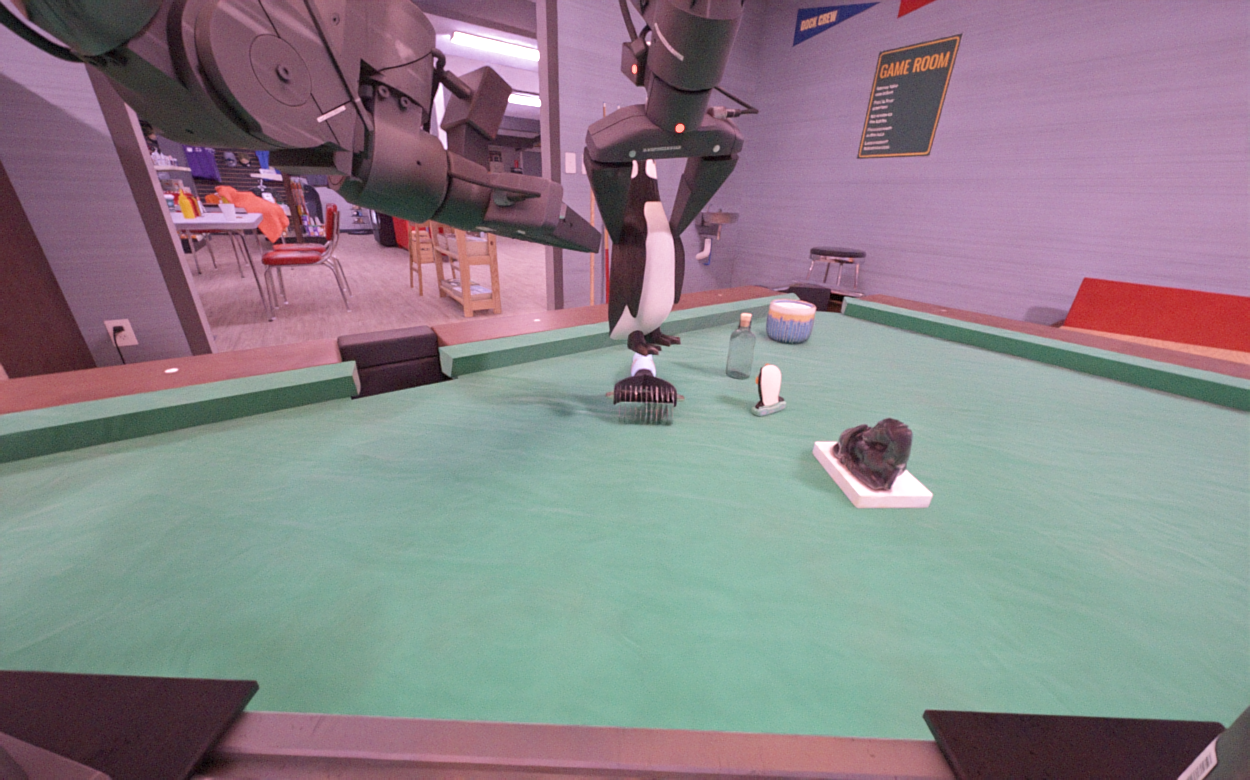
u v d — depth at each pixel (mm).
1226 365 705
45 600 288
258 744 185
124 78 172
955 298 2601
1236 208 1761
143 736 181
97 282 1776
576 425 530
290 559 327
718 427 537
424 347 710
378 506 384
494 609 293
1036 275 2289
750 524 379
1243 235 1760
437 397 588
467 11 3942
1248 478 473
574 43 2531
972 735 192
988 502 419
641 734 193
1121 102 1948
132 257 1808
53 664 251
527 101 7829
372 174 251
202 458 441
